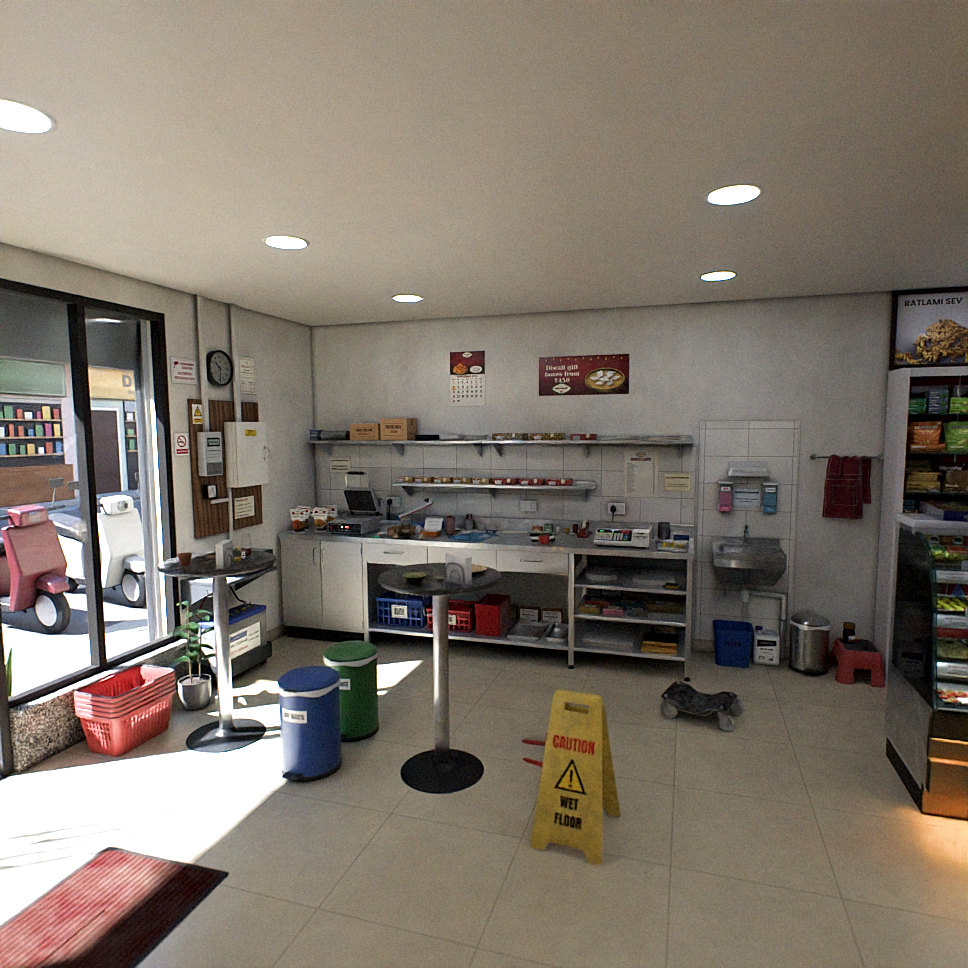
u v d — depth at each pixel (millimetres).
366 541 4968
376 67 1633
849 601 4595
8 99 1776
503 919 2254
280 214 2740
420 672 4552
